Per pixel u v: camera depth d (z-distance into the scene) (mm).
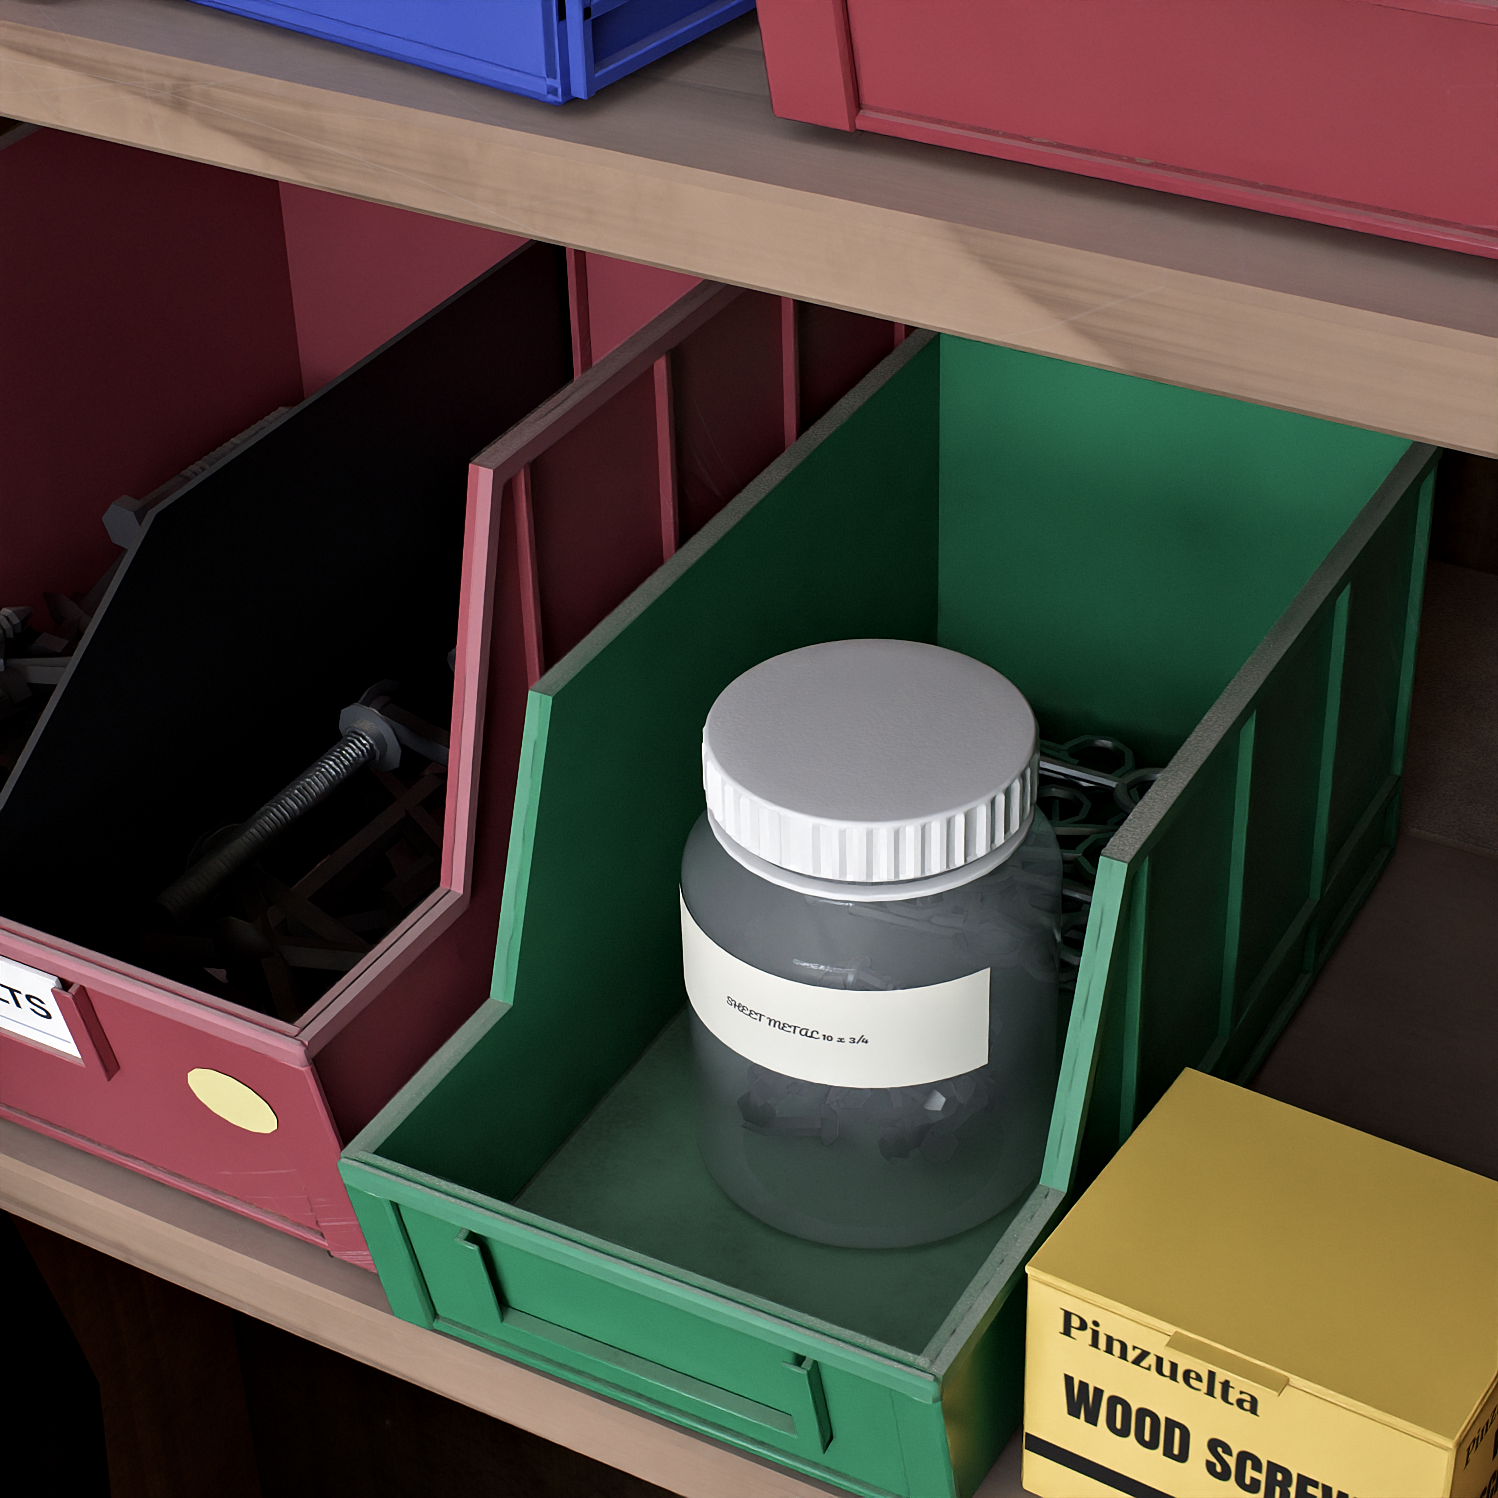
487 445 855
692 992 699
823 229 492
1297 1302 612
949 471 839
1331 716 743
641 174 504
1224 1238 627
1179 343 470
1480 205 453
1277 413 780
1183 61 462
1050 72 475
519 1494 1474
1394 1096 760
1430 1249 623
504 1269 664
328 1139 676
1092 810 831
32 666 816
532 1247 643
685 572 723
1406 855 839
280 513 778
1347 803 784
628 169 505
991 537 843
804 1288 700
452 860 695
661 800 742
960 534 848
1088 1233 630
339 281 917
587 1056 742
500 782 704
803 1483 664
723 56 538
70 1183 746
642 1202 725
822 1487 662
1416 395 455
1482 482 942
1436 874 832
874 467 802
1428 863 836
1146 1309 612
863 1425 635
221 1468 1543
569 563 705
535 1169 733
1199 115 467
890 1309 694
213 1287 734
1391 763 815
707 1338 641
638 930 749
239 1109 693
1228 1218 632
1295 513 793
